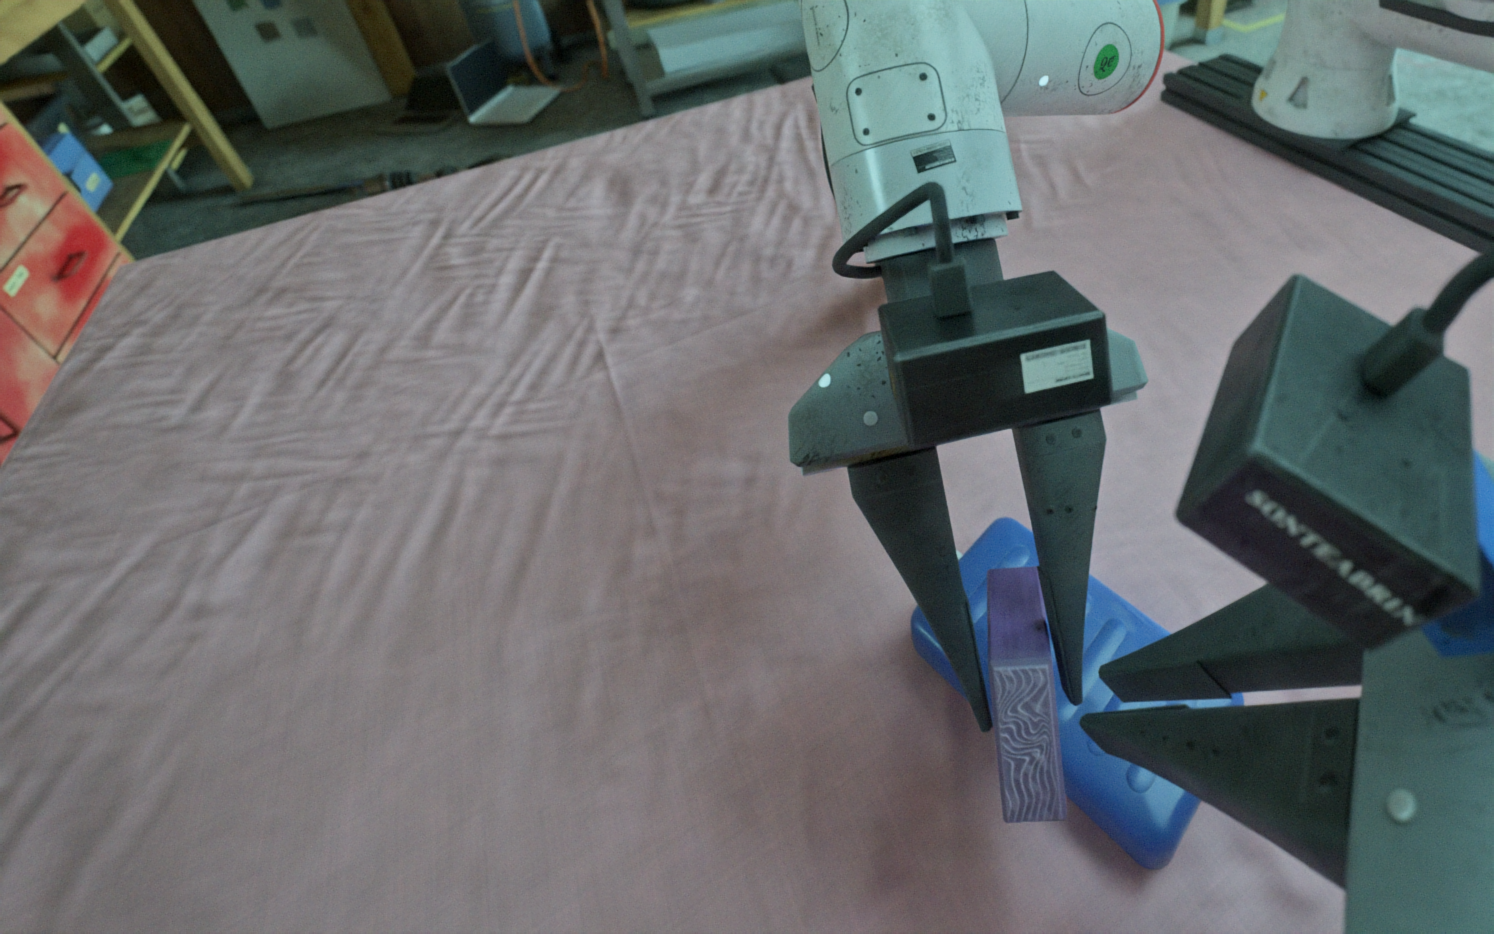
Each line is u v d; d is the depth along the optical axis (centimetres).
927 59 29.0
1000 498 50.6
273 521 52.4
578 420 58.6
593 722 40.5
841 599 45.4
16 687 43.9
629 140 98.6
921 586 29.4
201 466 56.9
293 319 71.2
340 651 44.5
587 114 319.0
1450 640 16.4
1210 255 71.2
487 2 323.1
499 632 44.9
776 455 54.6
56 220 169.3
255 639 45.5
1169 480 51.0
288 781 39.0
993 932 32.6
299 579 48.6
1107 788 33.9
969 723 39.4
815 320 66.7
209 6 304.0
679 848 35.7
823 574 46.8
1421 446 15.3
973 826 35.8
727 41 319.4
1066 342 22.2
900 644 43.0
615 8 284.6
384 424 59.4
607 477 53.9
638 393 60.6
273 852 36.5
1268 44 339.1
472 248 79.5
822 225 79.3
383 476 55.1
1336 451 14.6
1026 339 21.9
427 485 54.2
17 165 163.8
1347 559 14.1
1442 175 73.1
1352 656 20.9
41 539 52.3
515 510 52.0
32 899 35.6
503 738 40.1
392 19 343.7
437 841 36.5
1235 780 19.7
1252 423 14.7
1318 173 81.3
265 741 40.7
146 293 76.1
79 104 299.4
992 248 30.9
